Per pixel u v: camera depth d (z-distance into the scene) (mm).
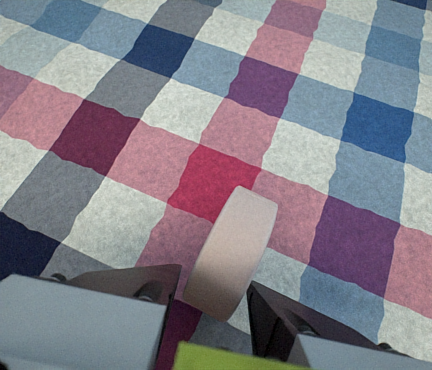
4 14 240
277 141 193
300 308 96
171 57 228
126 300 62
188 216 172
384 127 204
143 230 167
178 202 176
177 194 177
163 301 70
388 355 65
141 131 193
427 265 161
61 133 193
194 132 193
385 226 169
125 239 165
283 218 171
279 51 230
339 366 58
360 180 182
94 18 242
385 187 180
